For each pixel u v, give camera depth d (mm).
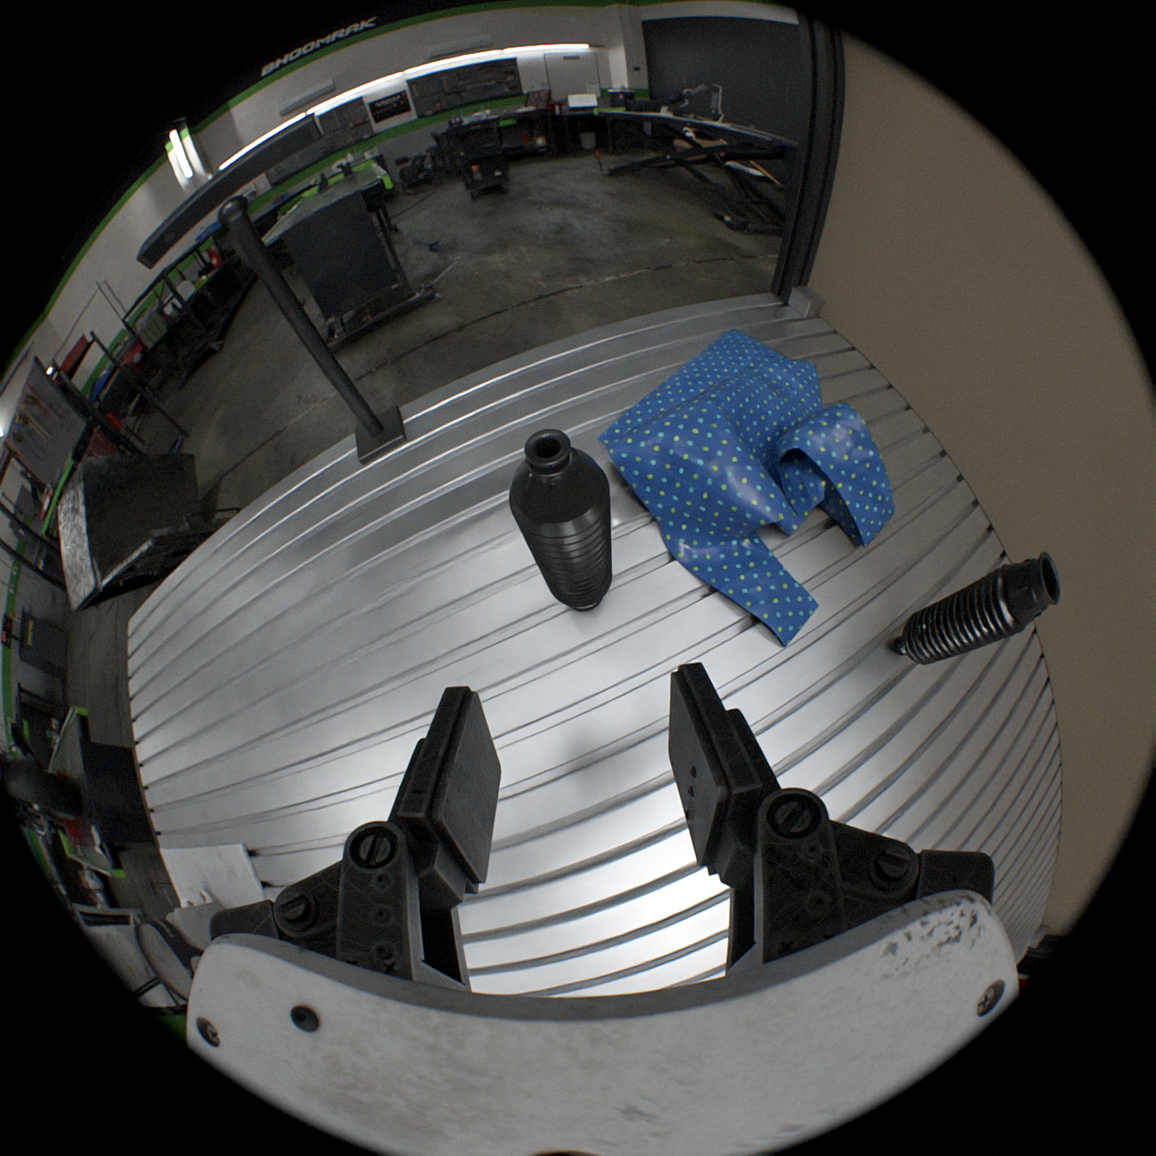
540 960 225
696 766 69
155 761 293
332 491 399
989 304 159
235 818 270
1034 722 209
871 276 303
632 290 1538
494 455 382
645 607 317
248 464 1434
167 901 640
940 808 218
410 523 365
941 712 250
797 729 270
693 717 72
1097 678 118
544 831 273
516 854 258
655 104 1535
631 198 2123
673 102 1273
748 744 71
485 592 344
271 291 193
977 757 222
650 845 253
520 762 284
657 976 204
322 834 267
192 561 395
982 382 233
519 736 302
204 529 807
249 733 304
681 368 400
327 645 330
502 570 339
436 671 314
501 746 300
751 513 277
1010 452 234
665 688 293
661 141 3246
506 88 2127
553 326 1470
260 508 403
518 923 234
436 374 1434
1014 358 167
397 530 364
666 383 392
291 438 1436
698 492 294
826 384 386
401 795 66
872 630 288
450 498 370
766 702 281
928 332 275
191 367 2264
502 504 361
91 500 556
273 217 1745
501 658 313
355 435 404
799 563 316
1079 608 161
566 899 241
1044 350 115
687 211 1972
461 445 392
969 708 243
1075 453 127
